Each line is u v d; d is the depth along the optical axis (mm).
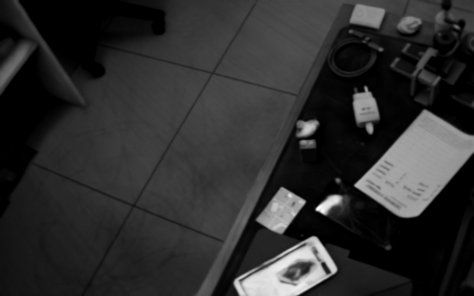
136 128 2052
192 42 2236
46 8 2561
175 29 2297
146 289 1701
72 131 2105
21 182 2021
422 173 914
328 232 895
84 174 1984
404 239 862
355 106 985
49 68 1984
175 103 2080
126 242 1804
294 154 986
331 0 2220
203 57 2180
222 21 2269
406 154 942
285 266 852
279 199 941
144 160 1967
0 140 2158
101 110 2134
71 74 2279
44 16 2530
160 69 2189
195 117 2027
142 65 2221
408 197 891
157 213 1841
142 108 2098
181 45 2239
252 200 956
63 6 2540
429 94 985
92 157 2019
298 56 2092
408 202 884
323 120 1013
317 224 906
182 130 2007
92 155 2024
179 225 1802
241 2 2310
